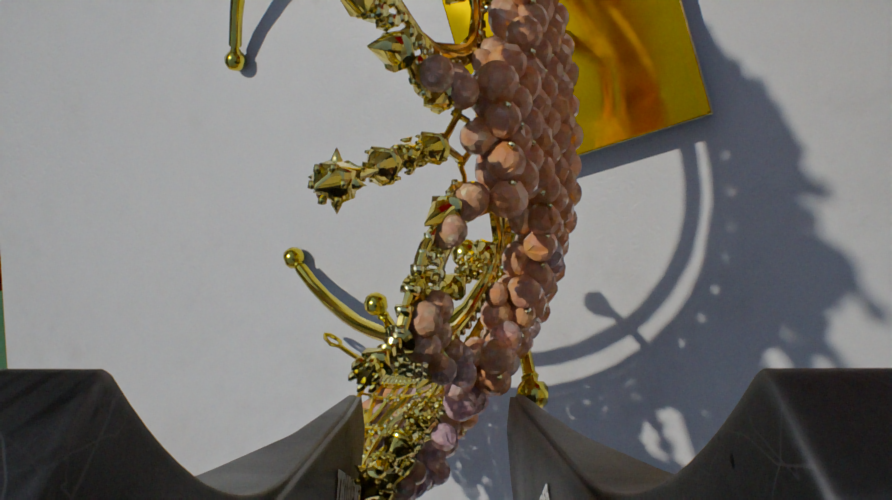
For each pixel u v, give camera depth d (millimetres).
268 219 257
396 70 99
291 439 113
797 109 190
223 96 257
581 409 223
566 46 140
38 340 310
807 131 190
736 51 193
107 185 283
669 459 215
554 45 133
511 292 139
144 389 290
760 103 193
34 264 304
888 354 189
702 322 206
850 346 192
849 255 190
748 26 191
